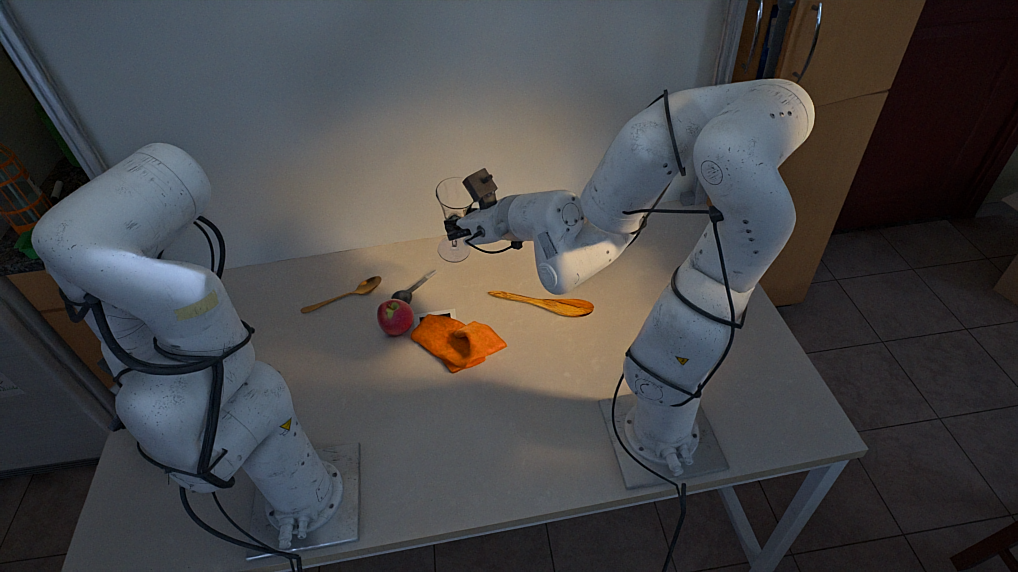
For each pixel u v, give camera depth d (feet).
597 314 4.079
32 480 6.328
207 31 3.411
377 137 4.067
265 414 2.493
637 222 2.598
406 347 3.956
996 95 7.267
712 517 5.706
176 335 2.018
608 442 3.385
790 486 5.883
